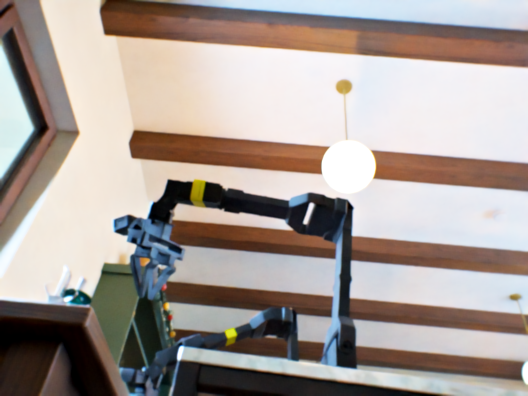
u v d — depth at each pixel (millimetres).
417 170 3232
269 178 3604
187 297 4593
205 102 3161
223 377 511
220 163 3331
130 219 965
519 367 5196
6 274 1919
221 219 3980
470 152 3278
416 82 2931
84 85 2501
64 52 2250
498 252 3921
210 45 2867
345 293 855
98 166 2784
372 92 3006
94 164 2722
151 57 2956
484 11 2593
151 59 2966
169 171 3636
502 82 2885
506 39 2555
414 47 2600
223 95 3111
